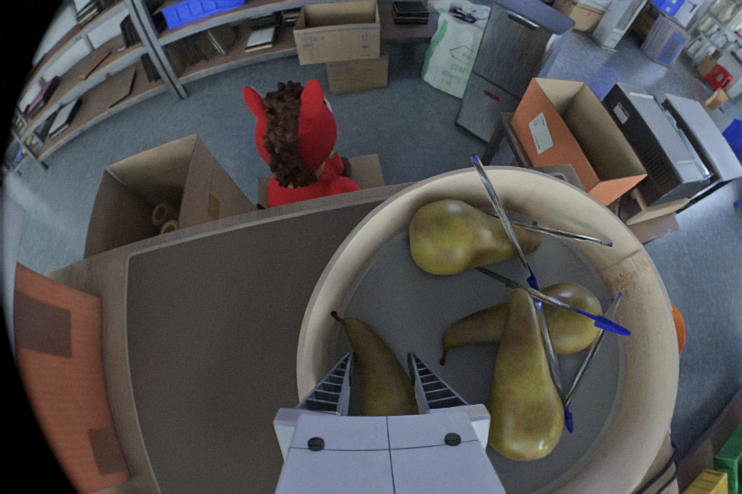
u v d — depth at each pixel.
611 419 0.221
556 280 0.266
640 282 0.235
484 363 0.222
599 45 2.522
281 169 0.318
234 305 0.202
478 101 1.269
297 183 0.357
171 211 0.475
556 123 0.661
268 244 0.230
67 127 0.686
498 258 0.226
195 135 0.404
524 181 0.238
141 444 0.117
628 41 2.960
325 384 0.135
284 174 0.319
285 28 1.366
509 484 0.183
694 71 3.543
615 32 2.458
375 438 0.081
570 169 0.351
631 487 0.140
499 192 0.256
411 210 0.226
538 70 0.985
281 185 0.346
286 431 0.090
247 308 0.205
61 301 0.091
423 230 0.197
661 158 0.645
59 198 0.684
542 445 0.151
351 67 1.291
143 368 0.149
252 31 1.287
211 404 0.163
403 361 0.209
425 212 0.203
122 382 0.134
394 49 1.687
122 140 0.982
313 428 0.080
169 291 0.186
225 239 0.221
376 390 0.164
